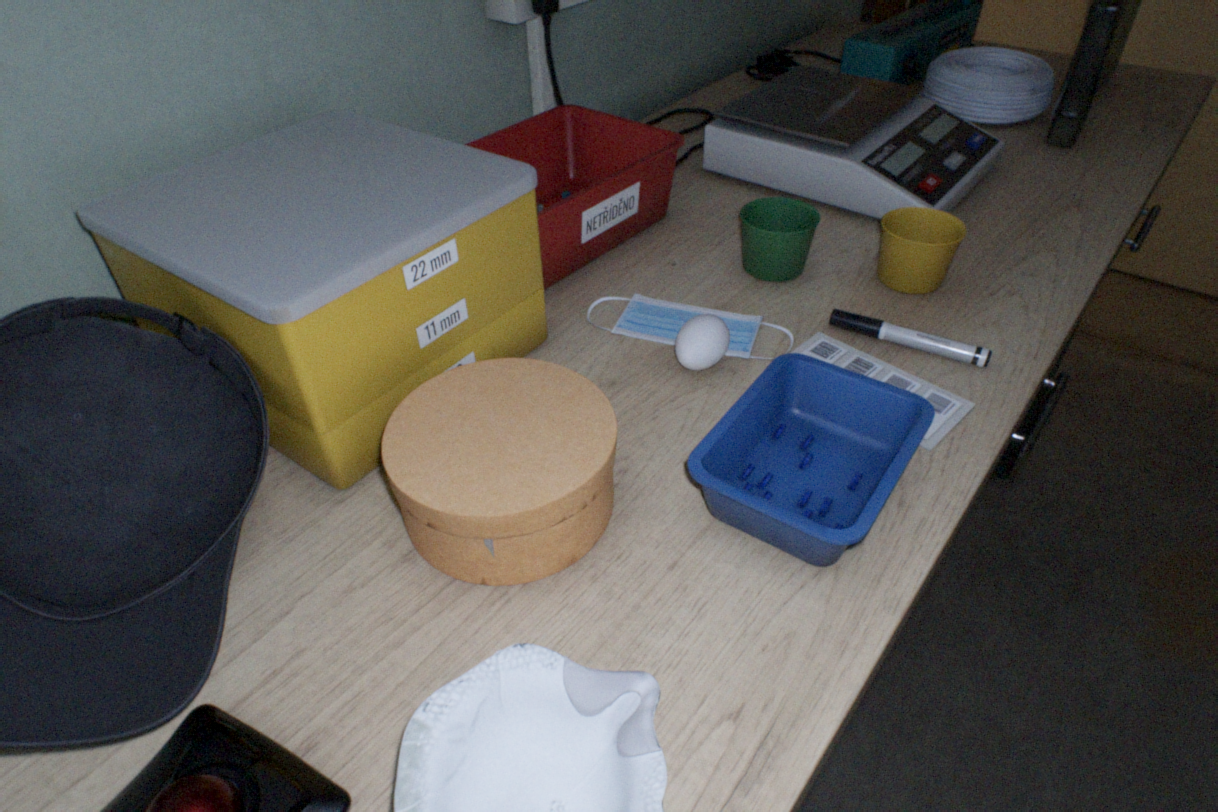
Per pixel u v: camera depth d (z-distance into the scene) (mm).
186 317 548
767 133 897
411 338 553
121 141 612
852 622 467
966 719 1312
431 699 379
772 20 1332
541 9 822
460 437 498
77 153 591
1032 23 2190
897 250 719
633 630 466
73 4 552
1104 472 1745
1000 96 1034
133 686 403
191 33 620
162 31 604
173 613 429
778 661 449
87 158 598
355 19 726
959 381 641
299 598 490
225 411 556
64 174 590
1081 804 1203
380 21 748
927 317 713
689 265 794
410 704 433
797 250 739
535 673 398
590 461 478
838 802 1213
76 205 604
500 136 841
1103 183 919
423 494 460
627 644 459
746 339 689
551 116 888
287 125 715
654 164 800
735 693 434
